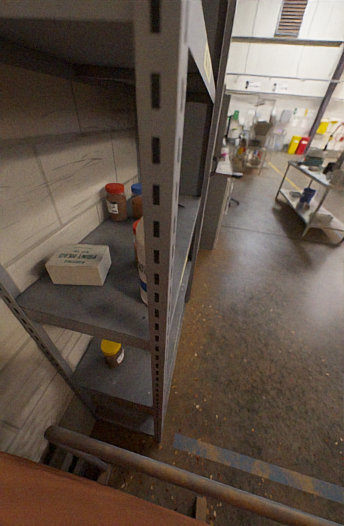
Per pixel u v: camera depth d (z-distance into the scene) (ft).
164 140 0.537
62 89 1.598
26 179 1.412
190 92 2.745
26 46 1.227
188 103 2.982
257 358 4.643
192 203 3.302
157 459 3.159
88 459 2.151
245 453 3.300
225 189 6.672
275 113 36.833
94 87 1.987
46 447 2.168
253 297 6.241
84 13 0.429
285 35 30.961
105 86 2.121
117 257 1.944
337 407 3.958
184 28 0.429
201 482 1.214
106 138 2.356
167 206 0.654
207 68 1.104
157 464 1.265
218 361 4.510
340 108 34.482
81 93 1.819
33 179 1.468
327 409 3.915
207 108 2.814
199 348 4.725
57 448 2.386
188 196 3.569
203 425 3.554
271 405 3.892
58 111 1.594
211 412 3.720
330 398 4.080
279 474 3.133
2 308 1.392
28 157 1.400
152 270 0.854
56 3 0.429
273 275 7.227
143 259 1.216
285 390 4.133
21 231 1.439
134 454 1.299
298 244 9.273
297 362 4.643
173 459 3.174
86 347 2.693
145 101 0.494
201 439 3.398
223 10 2.246
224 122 5.644
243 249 8.515
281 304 6.096
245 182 17.774
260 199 14.212
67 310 1.401
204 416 3.662
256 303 6.045
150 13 0.401
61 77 1.537
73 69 1.643
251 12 30.355
